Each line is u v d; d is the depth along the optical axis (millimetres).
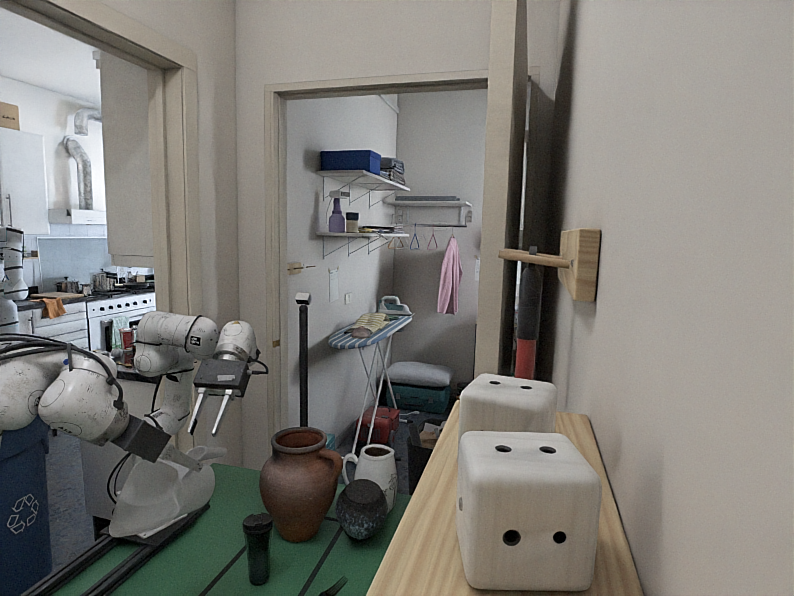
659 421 194
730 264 134
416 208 4449
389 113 4167
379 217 4074
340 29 1880
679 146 189
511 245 1084
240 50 2008
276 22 1949
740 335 125
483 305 817
